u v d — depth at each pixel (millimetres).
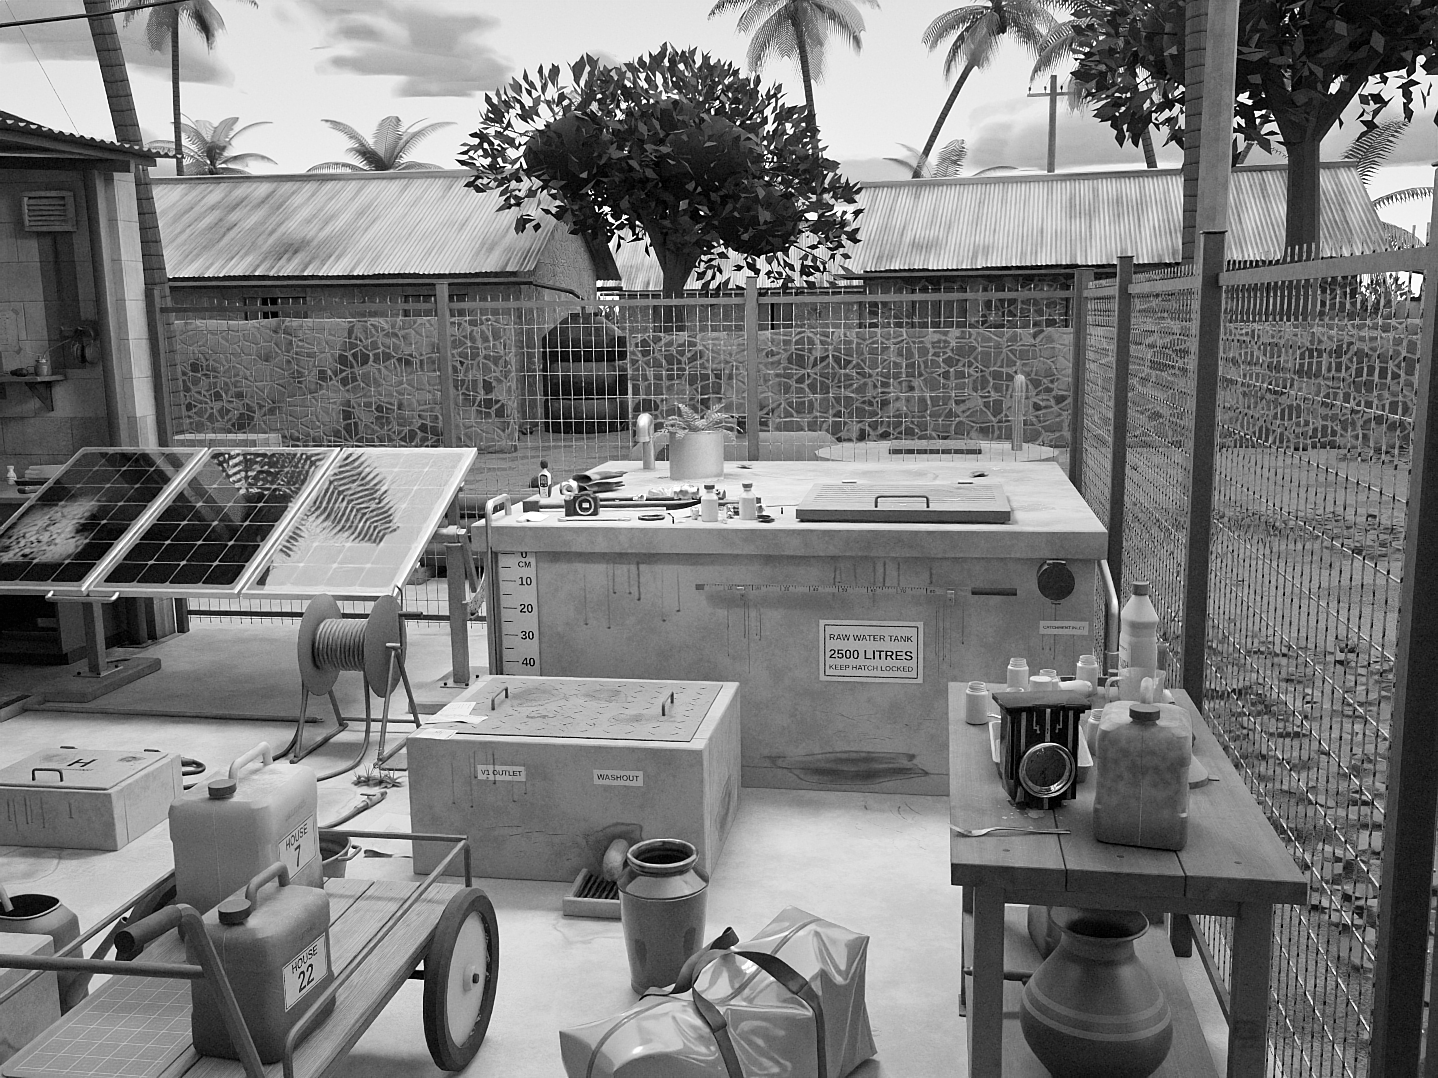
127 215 6962
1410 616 1791
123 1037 2632
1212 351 3277
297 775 3140
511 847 4083
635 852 3421
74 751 4737
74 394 7092
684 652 4807
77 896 4051
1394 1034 1884
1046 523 4622
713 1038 2654
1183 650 3428
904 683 4692
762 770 4835
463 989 3065
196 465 6483
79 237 6934
